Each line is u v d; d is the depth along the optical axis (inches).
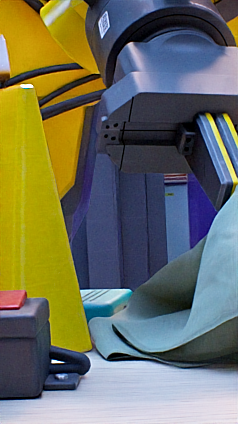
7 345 18.92
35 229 22.70
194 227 150.65
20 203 22.54
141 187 98.11
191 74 23.98
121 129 23.75
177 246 219.89
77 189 39.48
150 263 100.29
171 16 25.53
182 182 218.69
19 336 18.91
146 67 24.11
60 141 38.39
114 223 93.00
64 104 36.46
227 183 21.91
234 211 21.47
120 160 23.97
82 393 19.32
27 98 22.82
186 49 25.10
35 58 37.00
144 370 21.09
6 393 18.98
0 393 18.99
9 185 22.80
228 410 17.51
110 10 26.46
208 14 25.71
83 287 98.99
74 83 37.68
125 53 24.75
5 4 36.10
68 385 19.58
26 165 22.69
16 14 36.39
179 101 23.33
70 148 38.67
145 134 23.98
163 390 19.25
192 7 25.50
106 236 93.11
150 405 18.16
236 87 23.84
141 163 24.15
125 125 23.71
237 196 21.71
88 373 21.06
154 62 24.37
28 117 22.80
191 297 24.60
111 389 19.54
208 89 23.54
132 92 23.11
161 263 100.23
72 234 40.72
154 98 23.14
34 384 18.95
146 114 23.36
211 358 21.37
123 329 23.24
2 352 18.93
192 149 23.68
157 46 24.96
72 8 29.37
